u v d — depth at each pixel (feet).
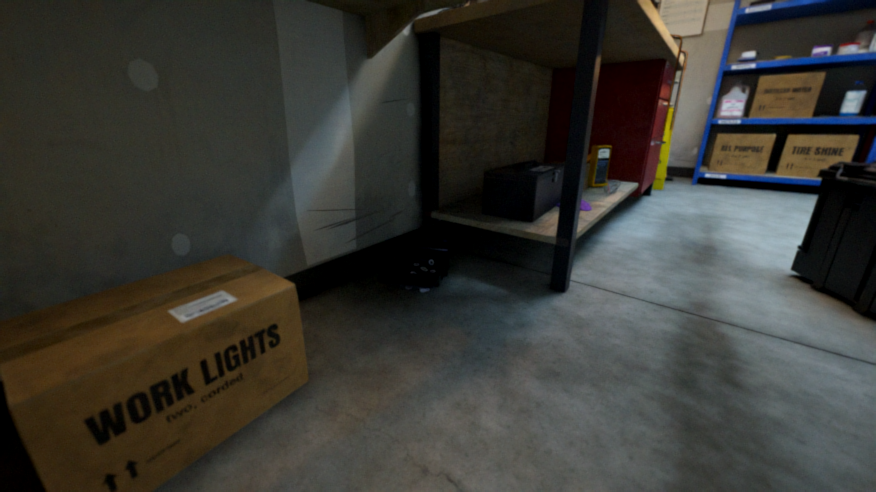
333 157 3.502
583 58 3.006
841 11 8.027
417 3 2.972
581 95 3.085
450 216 4.401
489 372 2.497
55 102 1.973
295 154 3.174
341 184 3.644
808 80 7.806
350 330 3.016
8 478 1.780
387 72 3.842
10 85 1.838
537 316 3.205
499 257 4.595
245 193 2.894
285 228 3.240
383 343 2.835
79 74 2.025
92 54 2.051
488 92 5.275
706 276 3.985
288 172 3.157
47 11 1.887
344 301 3.505
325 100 3.308
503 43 4.612
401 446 1.935
